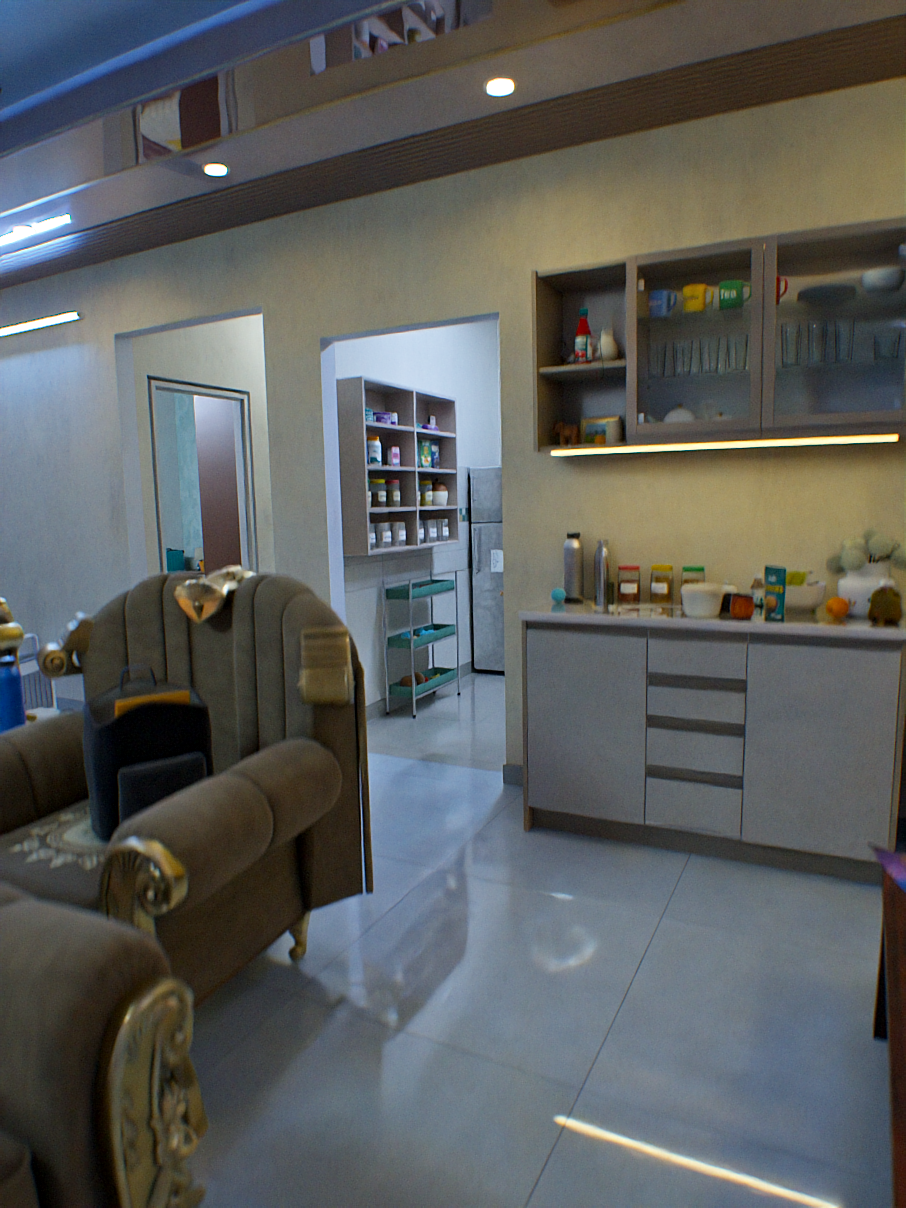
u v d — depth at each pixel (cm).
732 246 255.5
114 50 257.1
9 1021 102.8
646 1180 143.6
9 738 210.2
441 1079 172.0
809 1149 148.9
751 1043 180.4
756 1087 166.3
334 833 211.6
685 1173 144.8
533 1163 148.5
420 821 316.1
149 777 185.4
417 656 516.2
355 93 259.6
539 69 248.1
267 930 196.0
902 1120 100.9
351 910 247.0
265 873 198.8
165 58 252.0
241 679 224.1
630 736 279.6
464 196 328.7
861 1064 171.6
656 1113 160.3
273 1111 163.2
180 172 319.0
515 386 329.8
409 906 248.8
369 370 451.3
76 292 444.4
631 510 314.2
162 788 187.7
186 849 149.9
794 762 254.8
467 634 582.6
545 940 227.4
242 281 388.3
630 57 241.5
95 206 351.0
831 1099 161.7
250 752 225.3
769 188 275.3
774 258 250.2
